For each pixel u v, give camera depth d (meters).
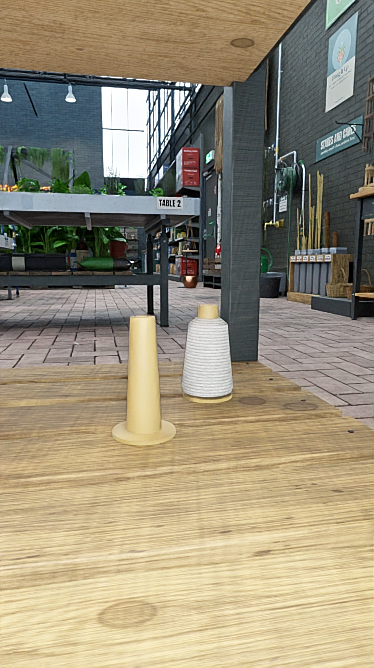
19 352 2.028
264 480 0.369
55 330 2.706
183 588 0.246
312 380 1.550
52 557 0.272
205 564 0.266
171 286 8.179
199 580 0.252
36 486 0.372
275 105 5.803
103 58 0.662
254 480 0.369
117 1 0.518
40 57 0.659
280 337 2.469
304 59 4.983
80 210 2.566
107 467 0.392
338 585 0.249
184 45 0.622
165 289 2.831
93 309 3.969
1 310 3.876
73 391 0.626
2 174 16.745
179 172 9.990
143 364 0.446
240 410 0.547
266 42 0.613
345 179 4.243
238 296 0.804
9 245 5.362
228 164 0.781
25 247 7.059
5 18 0.555
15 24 0.569
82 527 0.303
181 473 0.396
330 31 4.430
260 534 0.295
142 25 0.570
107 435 0.466
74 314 3.591
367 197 3.049
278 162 5.761
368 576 0.256
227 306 0.812
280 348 2.143
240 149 0.762
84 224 3.409
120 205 2.605
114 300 4.982
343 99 4.226
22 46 0.626
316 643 0.210
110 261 2.889
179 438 0.458
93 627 0.219
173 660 0.201
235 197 0.774
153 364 0.451
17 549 0.279
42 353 2.007
